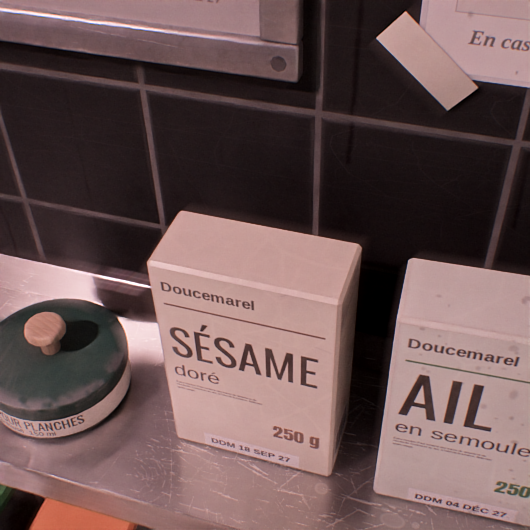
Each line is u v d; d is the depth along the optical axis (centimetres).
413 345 36.0
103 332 50.3
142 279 53.7
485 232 42.1
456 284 36.6
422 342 35.7
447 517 44.3
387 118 39.2
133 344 54.3
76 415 47.5
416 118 38.7
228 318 39.1
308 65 38.5
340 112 39.8
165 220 49.1
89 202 50.1
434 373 36.9
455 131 38.6
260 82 40.0
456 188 40.7
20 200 52.2
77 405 46.7
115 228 51.0
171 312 40.2
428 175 40.7
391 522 44.1
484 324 34.7
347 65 37.9
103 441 48.5
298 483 46.1
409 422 40.0
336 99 39.3
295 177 43.5
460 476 42.0
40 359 48.7
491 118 37.4
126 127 44.9
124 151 46.2
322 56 38.0
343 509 44.8
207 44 38.2
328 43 37.4
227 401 44.1
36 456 47.8
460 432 39.4
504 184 39.8
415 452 41.6
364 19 36.0
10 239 55.2
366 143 40.6
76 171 48.5
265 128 41.9
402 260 45.2
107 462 47.4
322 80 38.9
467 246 43.1
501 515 43.6
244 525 44.2
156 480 46.4
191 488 45.9
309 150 42.0
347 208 43.9
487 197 40.5
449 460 41.3
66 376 47.7
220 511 44.8
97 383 47.4
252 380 42.0
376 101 38.7
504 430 38.5
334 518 44.4
